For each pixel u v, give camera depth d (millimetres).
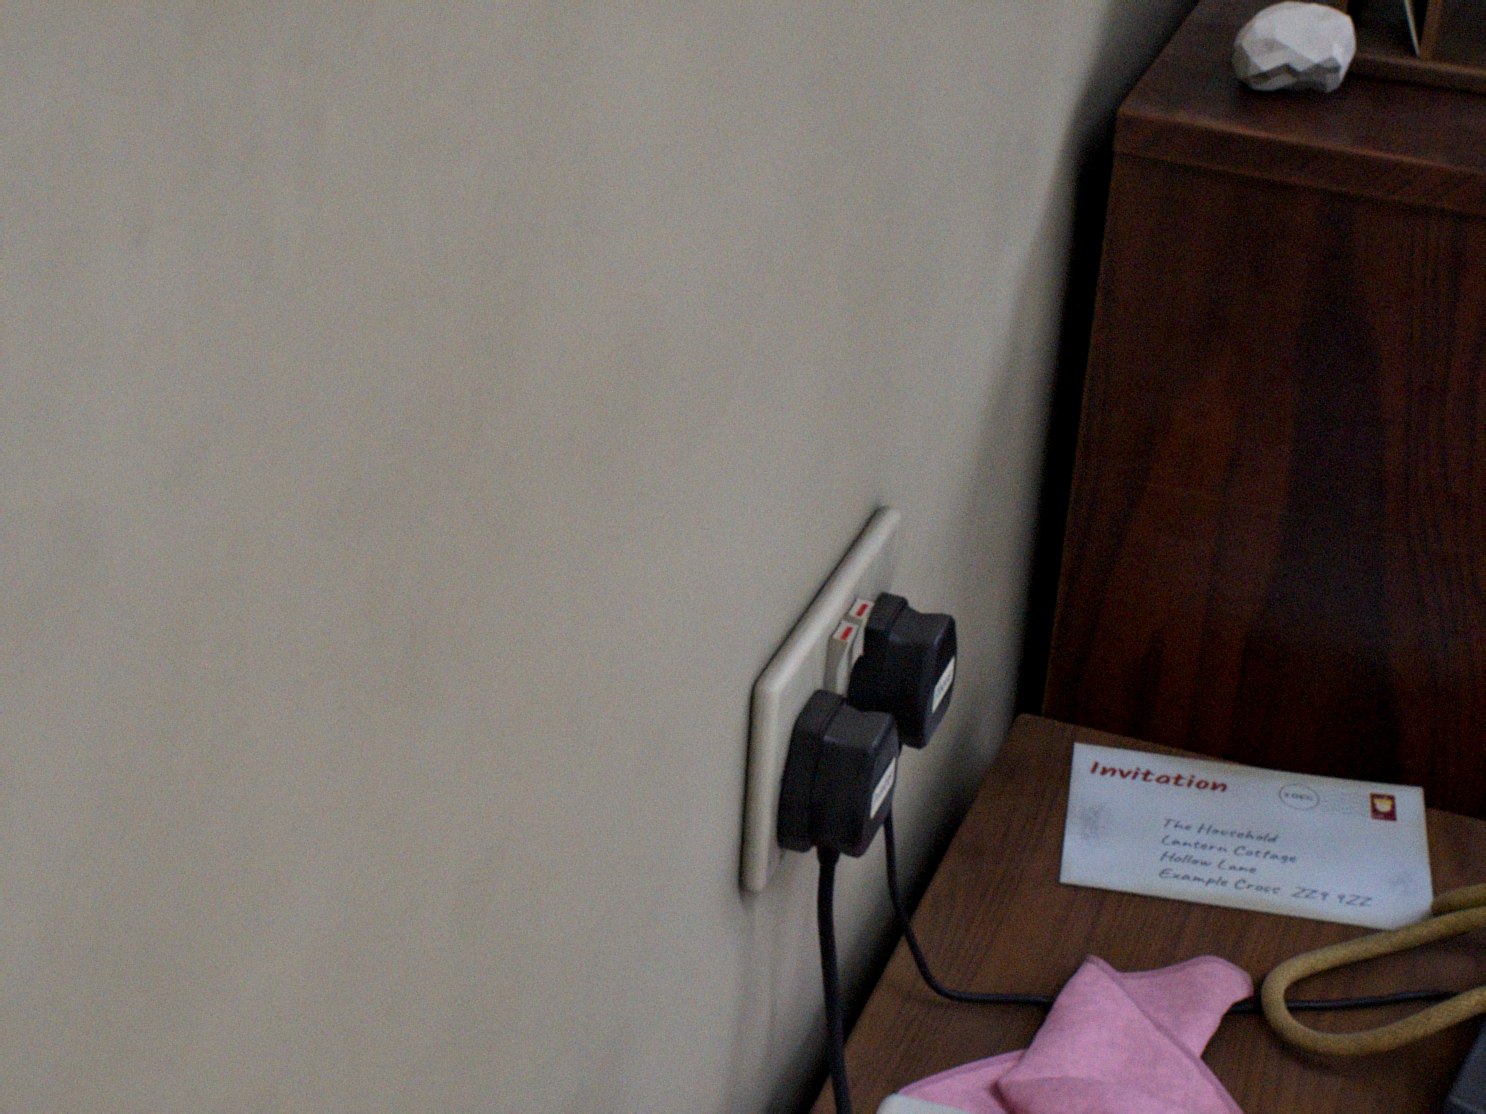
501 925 707
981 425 1162
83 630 466
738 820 915
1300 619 1284
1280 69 1207
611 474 713
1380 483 1238
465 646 639
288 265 510
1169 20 1399
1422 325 1197
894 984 1097
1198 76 1242
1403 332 1202
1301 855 1193
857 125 870
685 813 851
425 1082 677
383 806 612
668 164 703
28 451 437
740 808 914
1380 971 1123
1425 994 1103
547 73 611
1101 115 1274
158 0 445
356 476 560
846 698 987
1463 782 1292
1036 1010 1087
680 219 722
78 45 425
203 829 527
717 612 836
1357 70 1251
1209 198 1205
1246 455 1255
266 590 531
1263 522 1267
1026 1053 1049
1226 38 1295
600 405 693
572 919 763
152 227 459
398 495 582
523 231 618
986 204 1077
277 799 557
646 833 815
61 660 461
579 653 719
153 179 456
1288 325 1219
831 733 920
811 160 828
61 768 469
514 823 699
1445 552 1242
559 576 691
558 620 698
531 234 623
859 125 872
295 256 512
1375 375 1215
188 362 481
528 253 624
